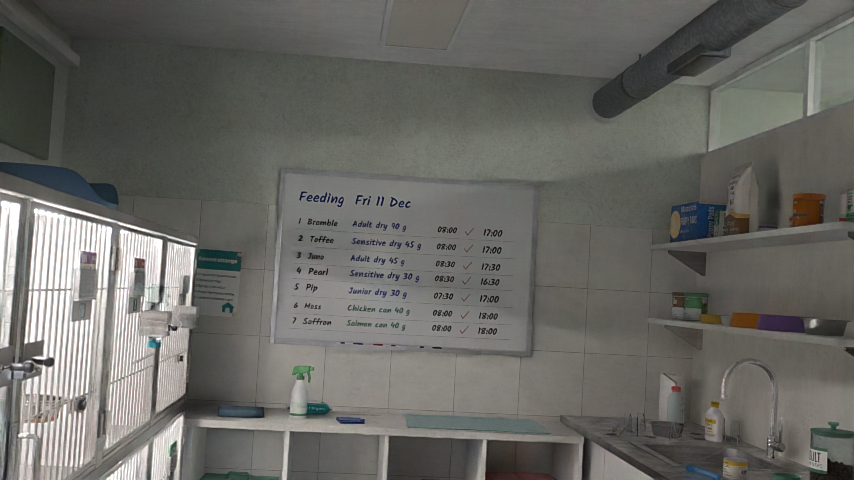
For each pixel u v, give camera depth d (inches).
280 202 178.35
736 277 166.56
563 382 182.16
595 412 182.44
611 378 183.00
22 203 69.74
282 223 178.40
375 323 179.09
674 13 141.74
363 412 177.94
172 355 140.32
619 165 184.99
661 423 163.61
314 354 178.32
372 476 178.25
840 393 130.16
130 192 176.70
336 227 179.24
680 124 186.42
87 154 176.33
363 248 179.51
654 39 156.38
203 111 178.52
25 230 70.88
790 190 148.41
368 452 178.38
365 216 179.81
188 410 167.33
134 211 176.61
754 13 115.34
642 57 156.58
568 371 182.34
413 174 181.43
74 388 87.87
